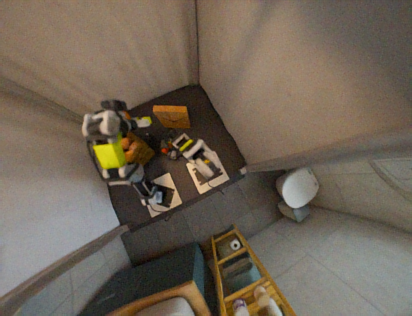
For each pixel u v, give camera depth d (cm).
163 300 51.3
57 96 45.5
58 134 46.6
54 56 34.0
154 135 73.4
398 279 45.0
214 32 38.5
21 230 25.8
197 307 50.4
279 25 18.4
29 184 30.2
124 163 31.8
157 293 54.0
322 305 44.5
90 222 45.1
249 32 26.0
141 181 40.8
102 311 55.2
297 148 30.3
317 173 97.5
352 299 43.5
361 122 14.3
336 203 85.1
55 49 32.6
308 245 75.3
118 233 52.6
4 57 30.8
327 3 12.7
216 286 81.3
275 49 22.2
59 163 42.4
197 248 94.7
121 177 30.3
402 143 10.7
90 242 40.0
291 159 29.1
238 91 44.3
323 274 52.6
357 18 11.5
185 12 41.0
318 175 97.1
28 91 37.3
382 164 50.3
